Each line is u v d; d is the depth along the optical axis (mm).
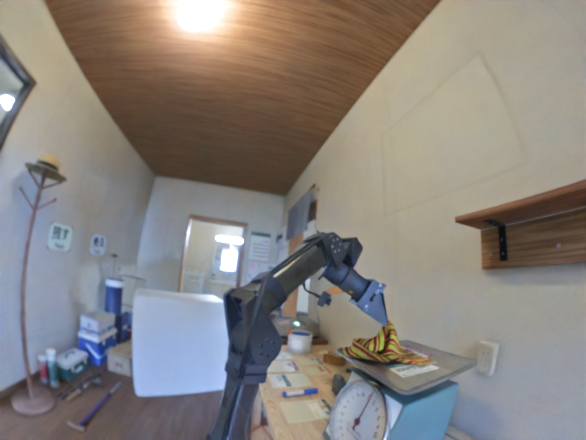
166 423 979
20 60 369
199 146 2255
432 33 674
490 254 456
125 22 703
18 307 671
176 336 1468
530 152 357
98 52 843
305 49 1050
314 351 1148
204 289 5207
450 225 629
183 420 1073
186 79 1277
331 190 1725
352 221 1318
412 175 843
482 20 407
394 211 939
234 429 271
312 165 2367
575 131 223
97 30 676
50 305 1023
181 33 888
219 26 879
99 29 675
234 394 278
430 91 734
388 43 916
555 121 272
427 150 761
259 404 1030
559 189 216
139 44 894
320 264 443
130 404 1022
